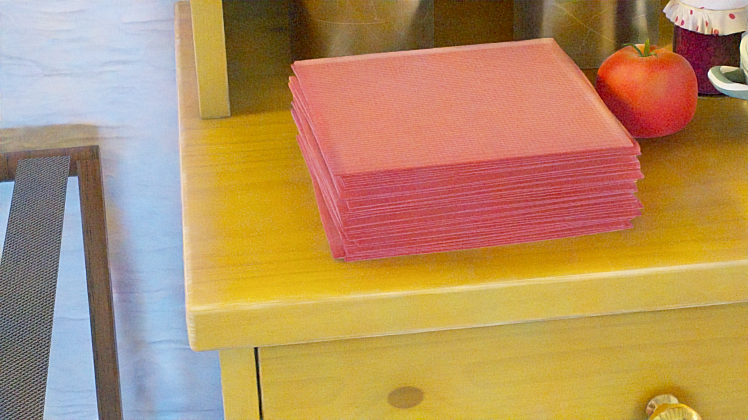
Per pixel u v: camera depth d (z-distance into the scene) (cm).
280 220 90.3
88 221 122.7
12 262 107.4
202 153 98.6
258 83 108.4
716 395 92.5
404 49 109.0
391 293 83.1
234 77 109.5
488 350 89.0
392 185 84.0
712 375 91.8
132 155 130.5
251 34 116.7
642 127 96.5
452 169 84.3
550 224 87.3
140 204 132.7
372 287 83.2
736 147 97.0
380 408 90.0
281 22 118.8
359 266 85.3
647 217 89.2
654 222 88.7
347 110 90.2
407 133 87.2
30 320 100.5
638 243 86.6
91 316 122.8
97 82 127.1
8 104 127.1
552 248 86.4
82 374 139.8
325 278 84.2
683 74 95.8
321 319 83.2
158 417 143.0
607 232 87.8
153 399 142.0
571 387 90.9
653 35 110.1
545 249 86.3
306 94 92.5
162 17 125.1
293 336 83.5
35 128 128.4
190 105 105.4
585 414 92.0
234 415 88.9
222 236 88.8
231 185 94.5
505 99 90.9
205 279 84.5
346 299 82.8
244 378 87.9
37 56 125.5
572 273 84.0
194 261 86.3
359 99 91.6
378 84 93.5
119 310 137.3
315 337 83.7
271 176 95.4
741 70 94.3
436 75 94.4
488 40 114.2
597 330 89.3
